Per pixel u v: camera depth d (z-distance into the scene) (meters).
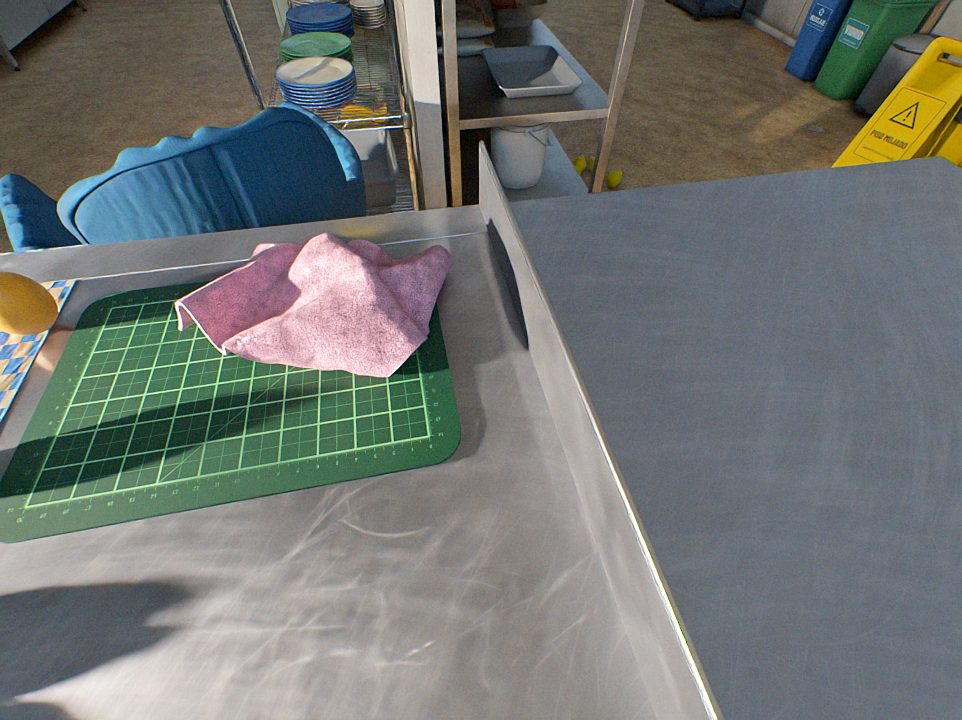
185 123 2.533
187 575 0.259
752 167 2.313
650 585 0.204
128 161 0.580
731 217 0.488
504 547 0.271
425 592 0.255
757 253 0.450
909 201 0.512
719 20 3.838
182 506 0.281
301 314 0.330
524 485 0.296
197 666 0.232
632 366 0.359
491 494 0.292
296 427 0.317
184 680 0.229
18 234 0.769
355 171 0.931
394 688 0.228
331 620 0.246
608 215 0.487
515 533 0.276
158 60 3.111
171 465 0.298
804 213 0.495
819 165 2.335
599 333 0.380
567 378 0.278
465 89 1.605
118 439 0.309
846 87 2.776
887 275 0.432
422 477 0.298
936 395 0.345
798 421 0.329
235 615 0.247
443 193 1.618
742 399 0.340
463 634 0.243
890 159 2.058
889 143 2.047
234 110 2.643
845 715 0.223
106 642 0.238
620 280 0.422
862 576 0.264
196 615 0.247
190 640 0.239
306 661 0.234
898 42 2.458
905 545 0.275
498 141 1.733
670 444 0.316
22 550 0.266
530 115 1.487
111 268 0.421
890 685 0.231
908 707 0.226
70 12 3.742
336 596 0.253
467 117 1.467
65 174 2.185
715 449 0.314
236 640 0.240
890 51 2.505
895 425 0.328
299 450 0.306
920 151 2.121
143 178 0.598
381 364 0.335
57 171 2.201
